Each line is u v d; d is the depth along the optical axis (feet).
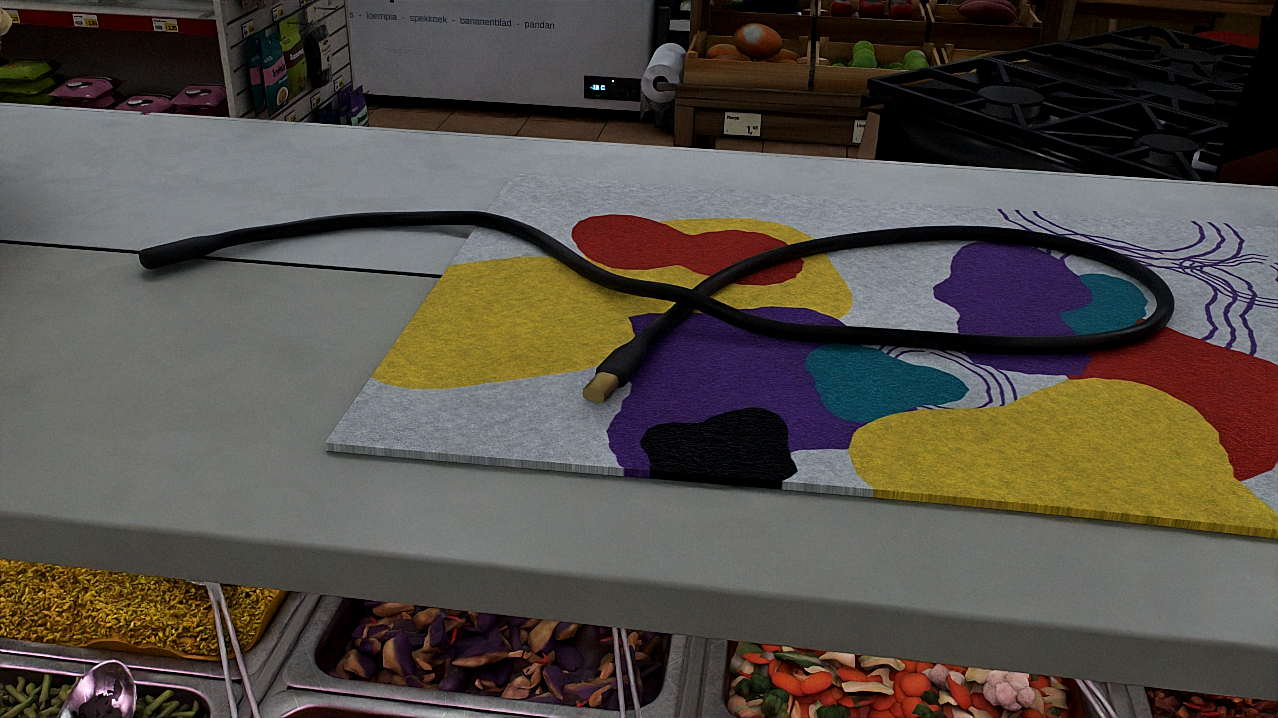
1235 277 1.994
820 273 1.972
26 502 1.385
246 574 1.359
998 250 2.074
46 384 1.623
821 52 9.509
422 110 15.894
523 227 2.056
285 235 2.071
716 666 3.280
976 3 10.289
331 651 3.409
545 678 3.291
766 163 2.487
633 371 1.619
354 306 1.854
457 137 2.592
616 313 1.824
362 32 15.408
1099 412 1.594
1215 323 1.839
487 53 15.308
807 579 1.292
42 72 9.958
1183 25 16.145
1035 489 1.431
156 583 3.513
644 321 1.803
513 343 1.731
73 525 1.360
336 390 1.626
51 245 2.037
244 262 1.996
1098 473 1.465
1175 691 3.287
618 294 1.884
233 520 1.363
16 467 1.447
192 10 9.641
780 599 1.270
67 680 3.210
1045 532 1.377
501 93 15.533
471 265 1.969
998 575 1.306
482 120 15.565
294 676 3.208
